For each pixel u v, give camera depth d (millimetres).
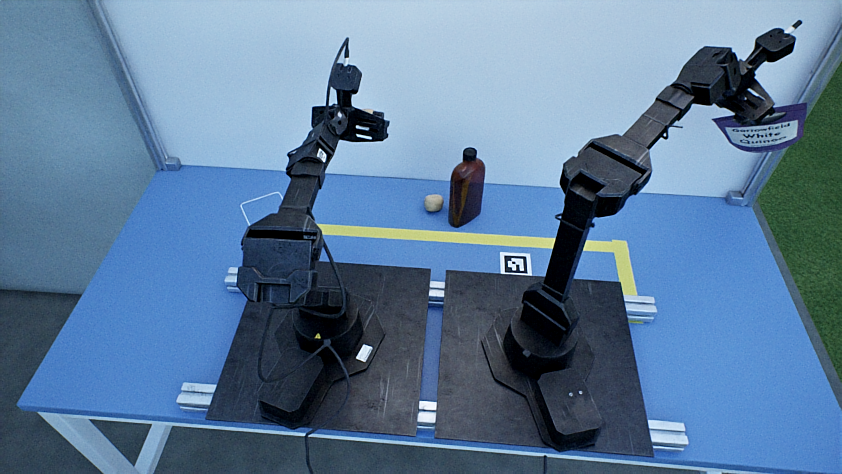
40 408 1097
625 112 1328
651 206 1469
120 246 1364
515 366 1086
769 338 1206
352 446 1782
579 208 822
